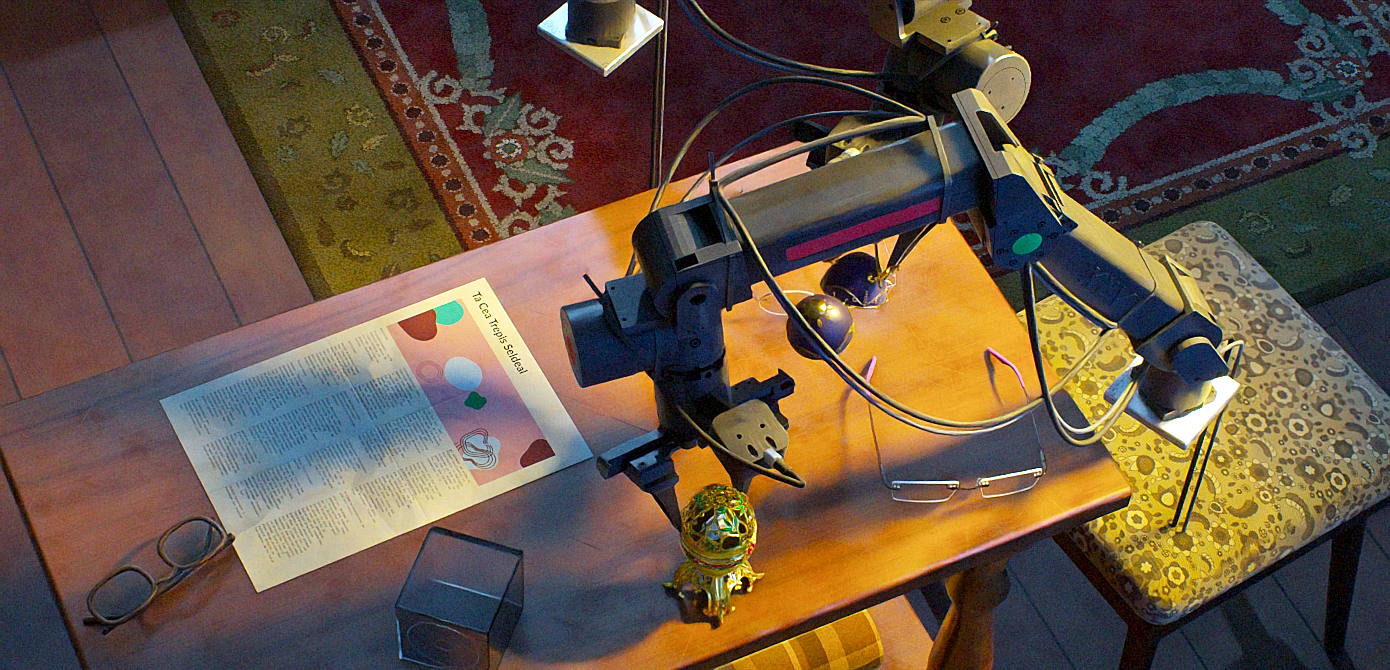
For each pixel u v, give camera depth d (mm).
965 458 2341
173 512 2276
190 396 2346
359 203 3360
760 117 3471
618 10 2561
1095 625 3049
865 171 2026
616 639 2220
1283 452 2709
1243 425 2724
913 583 2277
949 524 2300
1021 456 2344
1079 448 2352
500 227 3347
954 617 2540
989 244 2064
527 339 2397
